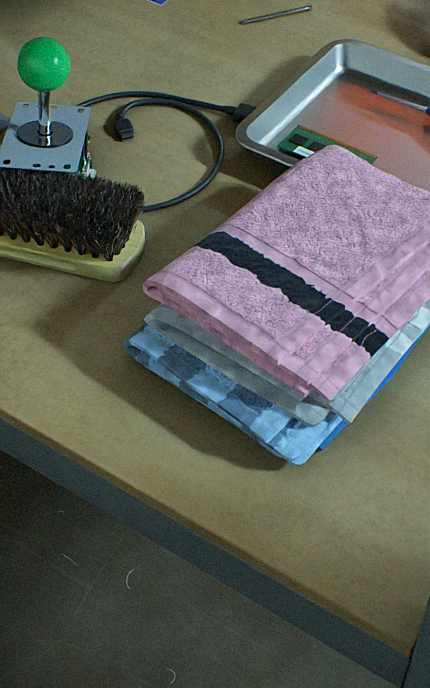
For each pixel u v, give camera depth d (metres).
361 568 0.596
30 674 0.885
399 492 0.627
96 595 0.930
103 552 0.957
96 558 0.954
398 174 0.804
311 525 0.613
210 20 0.937
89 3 0.955
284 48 0.910
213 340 0.648
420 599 0.583
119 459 0.643
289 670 0.886
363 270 0.663
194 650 0.898
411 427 0.657
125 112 0.849
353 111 0.853
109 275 0.731
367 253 0.673
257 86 0.877
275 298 0.648
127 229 0.721
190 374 0.652
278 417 0.631
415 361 0.691
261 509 0.620
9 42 0.917
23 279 0.738
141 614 0.919
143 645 0.901
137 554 0.956
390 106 0.857
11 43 0.916
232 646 0.900
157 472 0.637
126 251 0.735
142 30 0.928
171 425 0.659
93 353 0.696
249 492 0.628
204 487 0.630
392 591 0.587
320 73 0.868
